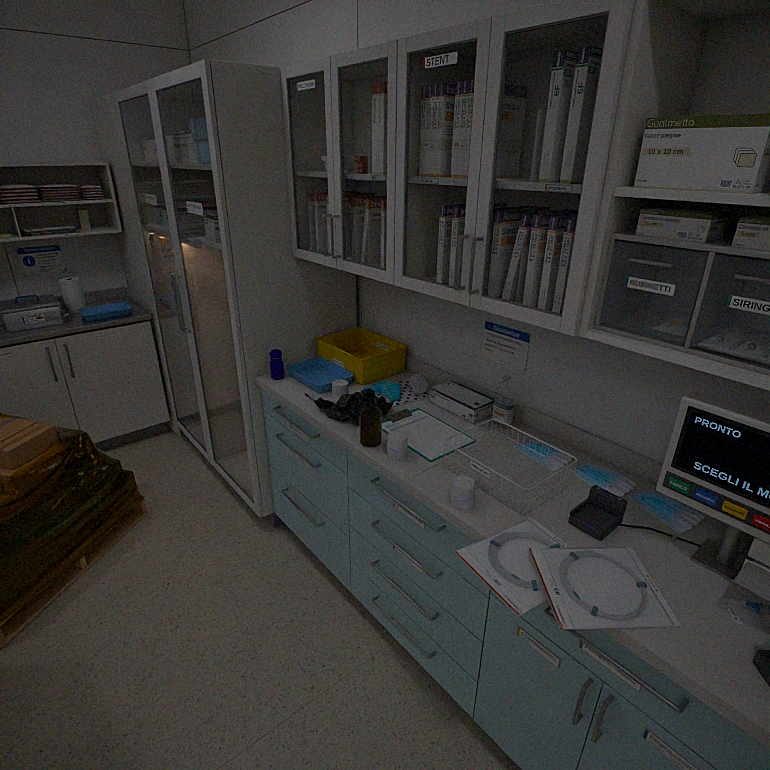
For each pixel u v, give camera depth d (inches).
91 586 90.76
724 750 38.68
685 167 40.36
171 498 114.54
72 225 126.90
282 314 90.22
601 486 60.91
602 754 49.04
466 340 81.13
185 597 88.79
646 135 41.98
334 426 74.11
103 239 132.81
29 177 118.13
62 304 131.09
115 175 120.30
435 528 58.74
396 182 62.72
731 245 40.03
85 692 72.61
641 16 38.20
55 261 127.45
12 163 107.66
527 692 55.56
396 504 66.34
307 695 72.73
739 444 41.68
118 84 123.67
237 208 78.70
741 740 37.37
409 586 69.47
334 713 70.37
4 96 110.85
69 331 115.38
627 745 46.23
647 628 42.43
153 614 85.38
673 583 46.98
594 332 48.41
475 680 63.18
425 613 65.52
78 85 118.67
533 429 73.72
